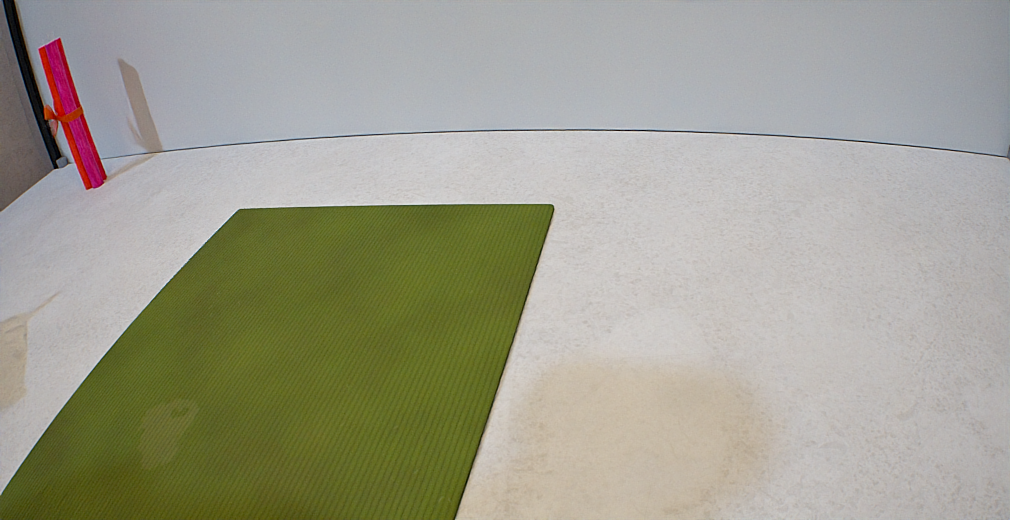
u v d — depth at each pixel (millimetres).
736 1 522
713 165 549
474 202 545
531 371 361
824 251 415
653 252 446
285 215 572
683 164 557
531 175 575
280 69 705
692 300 394
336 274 471
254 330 423
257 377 379
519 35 607
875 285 374
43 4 736
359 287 452
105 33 740
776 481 267
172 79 758
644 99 611
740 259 423
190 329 433
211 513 285
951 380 288
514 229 492
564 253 460
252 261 507
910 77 501
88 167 754
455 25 618
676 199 505
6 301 527
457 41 629
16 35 773
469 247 478
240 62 713
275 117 750
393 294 439
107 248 590
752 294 389
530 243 471
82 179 769
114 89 800
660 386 336
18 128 1089
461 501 288
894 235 417
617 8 562
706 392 326
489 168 600
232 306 453
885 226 429
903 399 288
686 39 561
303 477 305
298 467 312
